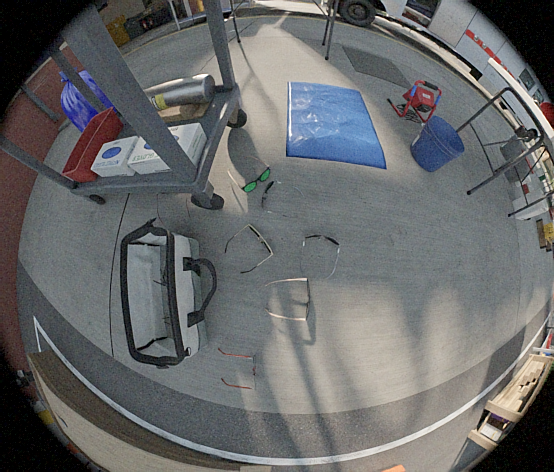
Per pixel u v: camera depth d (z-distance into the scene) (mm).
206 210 657
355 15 1343
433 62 1392
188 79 391
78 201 679
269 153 714
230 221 648
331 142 719
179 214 654
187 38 1277
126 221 648
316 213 657
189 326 440
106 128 433
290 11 1719
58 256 594
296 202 666
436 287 592
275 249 628
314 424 464
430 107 650
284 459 396
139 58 1251
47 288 531
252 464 377
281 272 611
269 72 882
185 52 1083
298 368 534
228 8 1405
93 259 603
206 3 157
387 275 608
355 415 468
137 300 442
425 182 705
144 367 503
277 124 755
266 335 563
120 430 277
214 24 237
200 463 306
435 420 392
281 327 570
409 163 726
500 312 528
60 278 562
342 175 695
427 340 539
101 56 58
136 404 437
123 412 401
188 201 666
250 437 440
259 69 895
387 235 642
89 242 622
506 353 423
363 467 337
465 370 466
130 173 449
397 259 621
